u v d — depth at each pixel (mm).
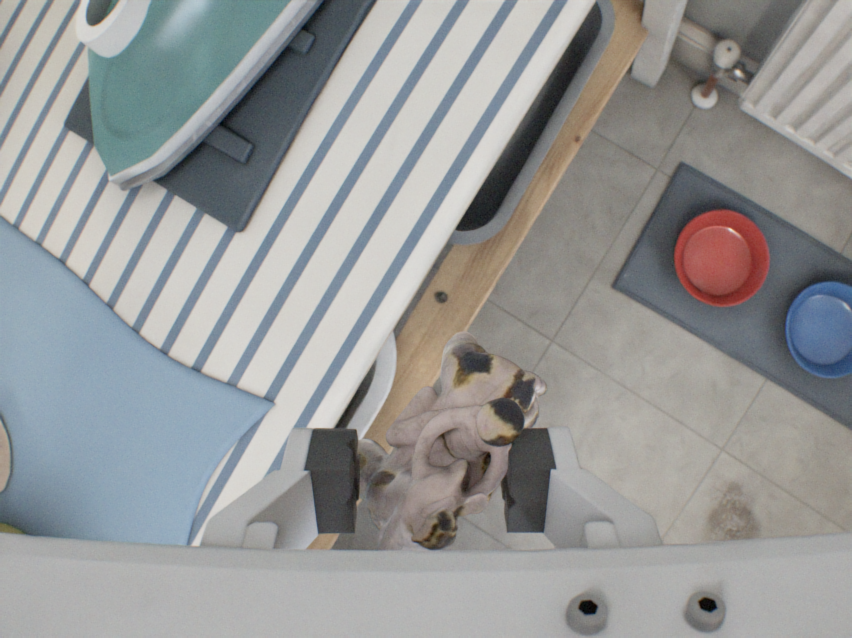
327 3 374
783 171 1151
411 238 369
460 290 1033
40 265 412
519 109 365
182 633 102
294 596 109
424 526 141
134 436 398
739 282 1156
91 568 112
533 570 113
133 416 398
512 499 156
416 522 144
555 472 148
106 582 109
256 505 138
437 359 1038
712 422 1169
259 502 139
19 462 415
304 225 381
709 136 1175
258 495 141
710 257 1166
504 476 158
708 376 1171
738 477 1158
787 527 1140
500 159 1021
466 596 109
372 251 373
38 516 411
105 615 104
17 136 420
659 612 105
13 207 419
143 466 396
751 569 111
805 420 1138
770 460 1148
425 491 142
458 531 1248
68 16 415
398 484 158
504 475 157
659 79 1192
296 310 381
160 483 394
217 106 372
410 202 370
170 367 393
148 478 396
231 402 386
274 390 383
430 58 369
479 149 364
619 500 139
